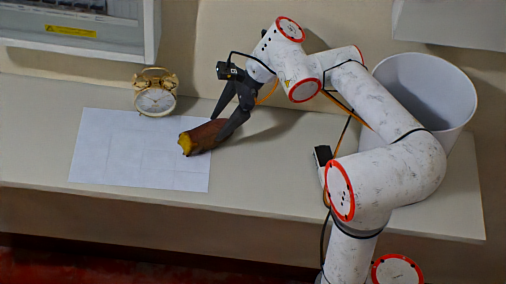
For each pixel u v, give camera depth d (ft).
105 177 6.633
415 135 5.272
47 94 7.133
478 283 9.113
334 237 5.417
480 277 9.020
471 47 6.073
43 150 6.754
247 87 6.466
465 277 9.049
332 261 5.561
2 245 9.321
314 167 6.875
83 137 6.869
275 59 6.127
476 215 6.707
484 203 8.043
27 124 6.909
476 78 6.810
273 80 7.025
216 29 6.646
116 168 6.697
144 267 9.314
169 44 6.817
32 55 7.062
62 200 8.635
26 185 6.560
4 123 6.896
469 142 7.188
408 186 4.985
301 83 5.952
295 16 6.472
